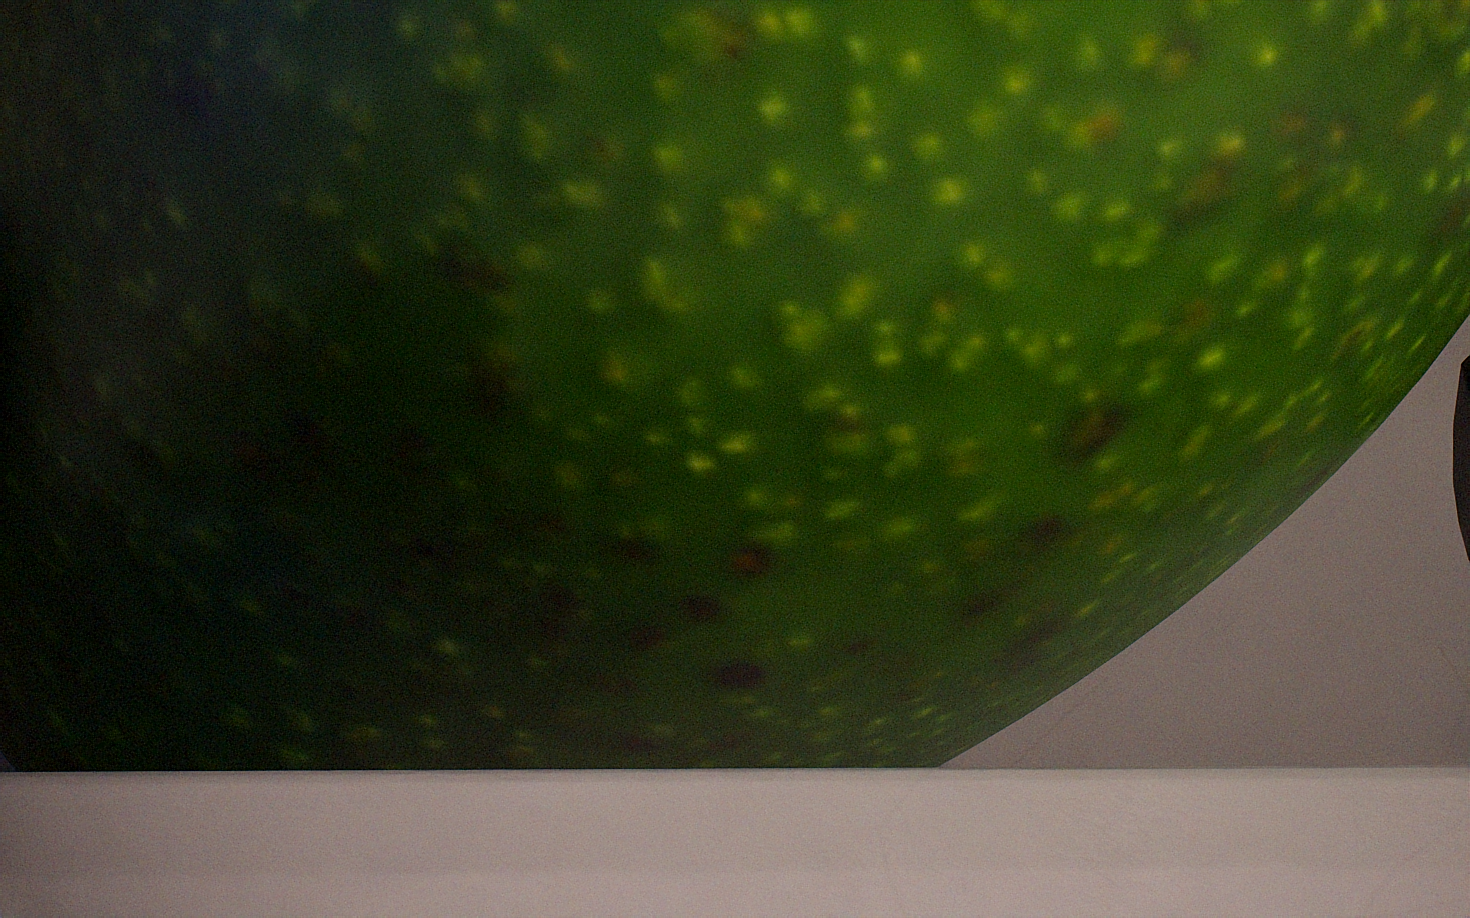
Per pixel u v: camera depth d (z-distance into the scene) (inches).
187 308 4.97
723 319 4.68
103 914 3.95
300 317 4.86
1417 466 7.29
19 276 5.23
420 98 4.64
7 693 5.89
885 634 5.12
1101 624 5.41
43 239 5.14
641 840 4.09
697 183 4.59
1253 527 5.44
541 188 4.63
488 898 3.99
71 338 5.17
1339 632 7.43
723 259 4.63
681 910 3.99
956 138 4.57
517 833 4.10
